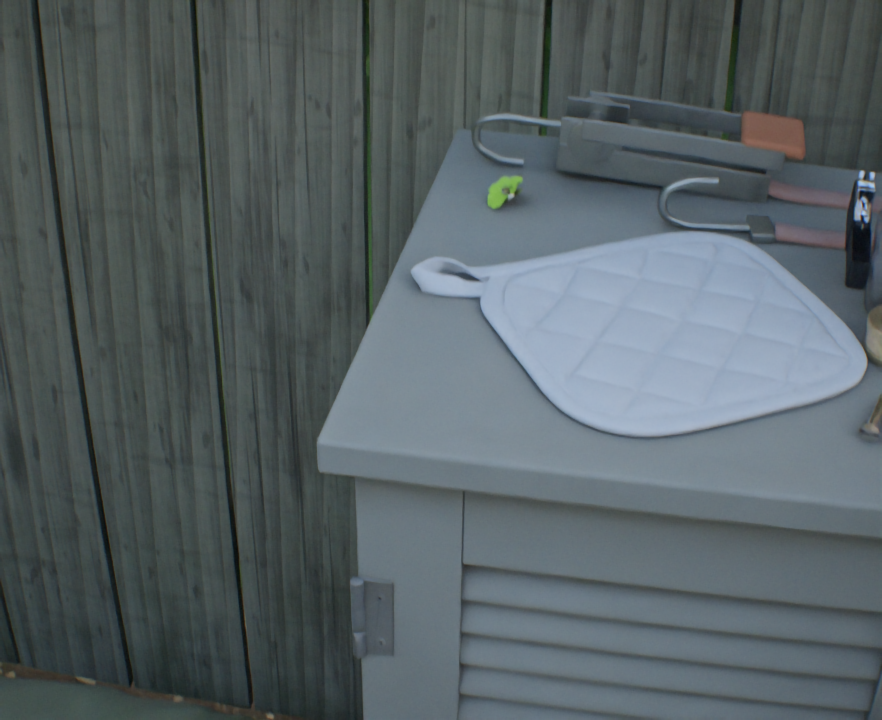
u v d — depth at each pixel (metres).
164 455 1.420
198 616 1.535
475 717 0.880
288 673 1.555
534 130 1.161
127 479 1.447
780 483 0.736
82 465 1.447
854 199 0.931
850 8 1.053
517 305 0.866
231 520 1.454
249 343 1.326
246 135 1.210
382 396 0.798
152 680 1.608
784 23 1.070
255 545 1.461
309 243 1.257
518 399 0.797
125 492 1.457
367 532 0.810
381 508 0.799
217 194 1.247
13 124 1.244
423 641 0.848
